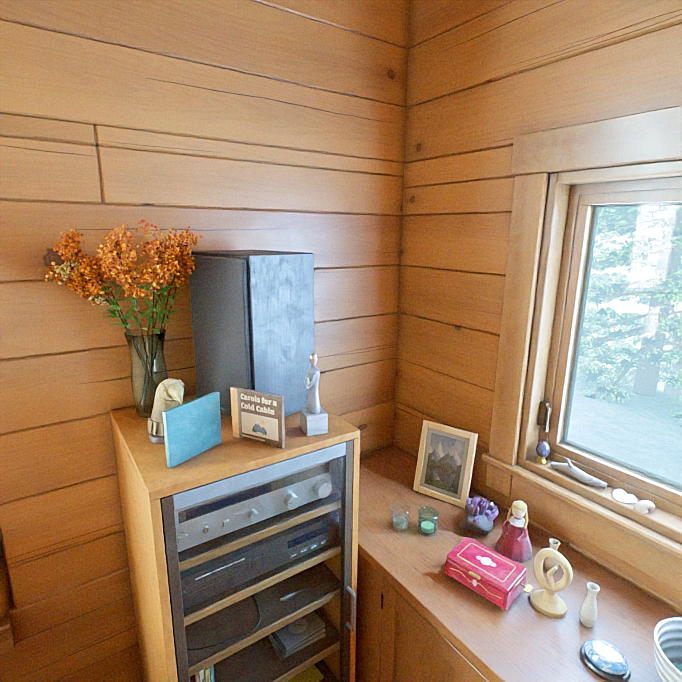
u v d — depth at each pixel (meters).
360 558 1.336
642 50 1.000
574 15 1.106
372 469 1.707
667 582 1.080
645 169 1.025
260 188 1.360
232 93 1.257
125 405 1.262
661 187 1.061
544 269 1.256
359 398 1.759
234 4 1.216
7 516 1.151
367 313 1.695
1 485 1.130
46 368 1.134
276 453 1.004
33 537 1.195
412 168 1.623
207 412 1.001
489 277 1.409
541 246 1.255
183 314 1.303
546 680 0.909
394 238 1.698
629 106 1.034
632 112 1.031
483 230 1.405
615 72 1.049
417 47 1.530
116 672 1.408
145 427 1.128
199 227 1.280
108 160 1.122
